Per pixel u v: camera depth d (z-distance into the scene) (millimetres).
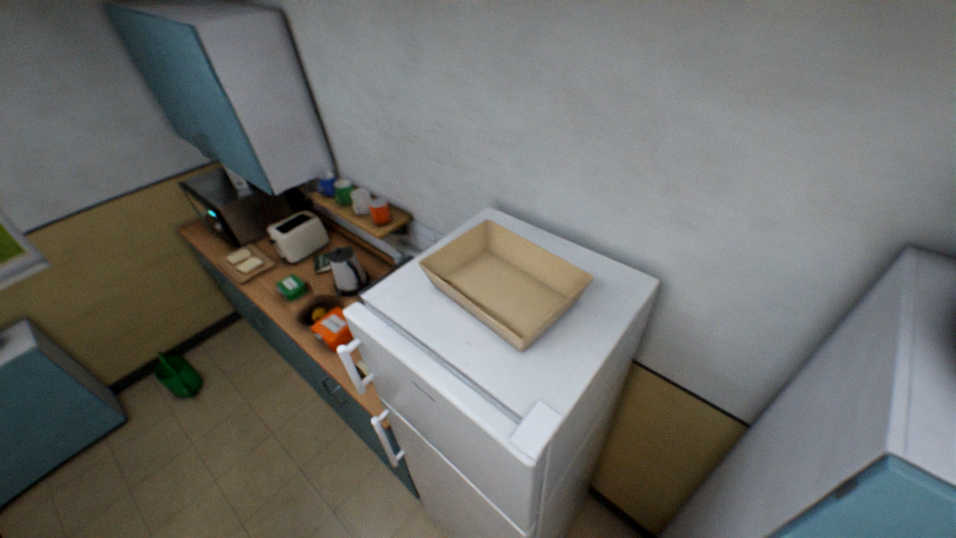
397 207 1817
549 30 904
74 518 2120
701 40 732
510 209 1314
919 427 453
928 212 658
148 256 2500
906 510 438
